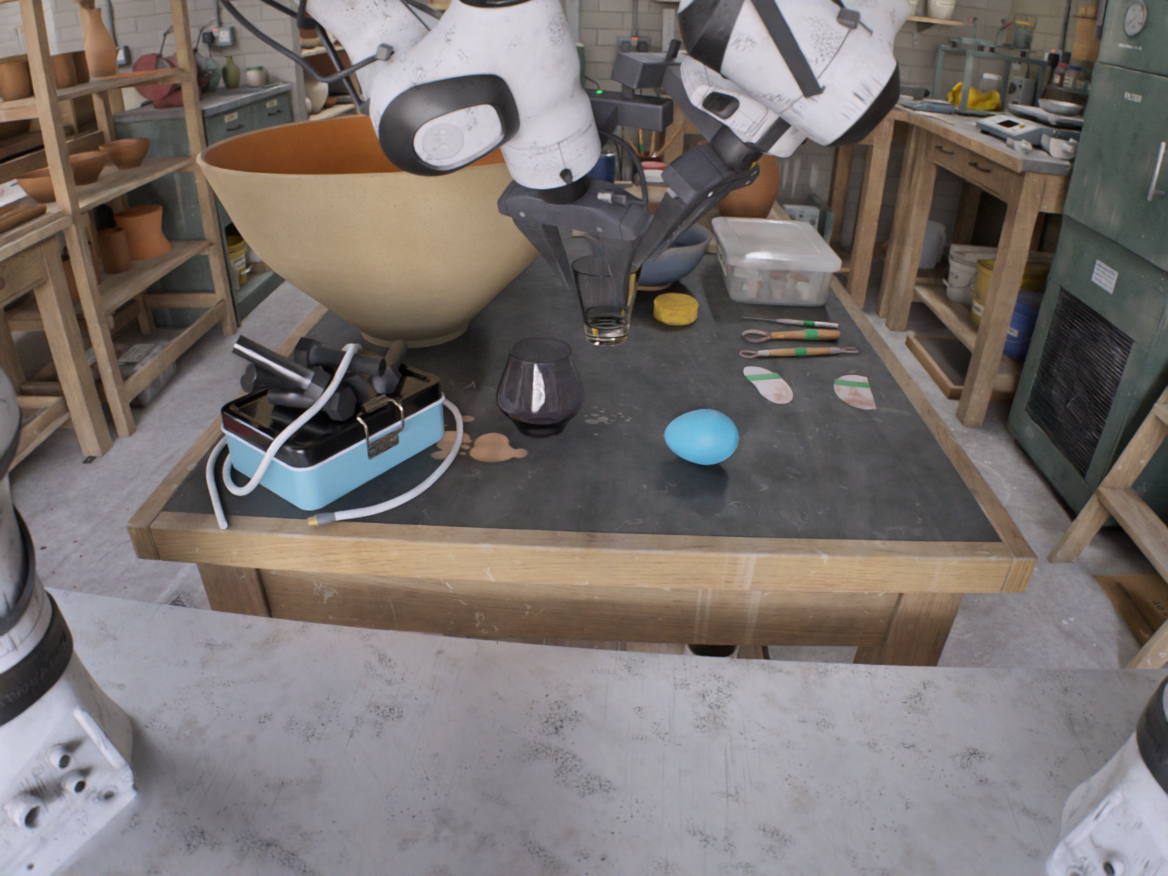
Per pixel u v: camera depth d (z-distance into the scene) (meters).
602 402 0.966
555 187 0.706
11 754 0.461
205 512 0.752
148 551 0.745
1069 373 2.073
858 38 0.539
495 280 1.004
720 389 1.003
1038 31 2.947
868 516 0.764
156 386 2.615
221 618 0.710
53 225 1.918
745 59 0.551
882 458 0.861
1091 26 2.528
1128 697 0.624
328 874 0.496
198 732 0.594
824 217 3.273
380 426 0.794
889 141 2.976
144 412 2.529
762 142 0.677
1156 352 1.699
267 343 3.031
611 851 0.519
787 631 0.822
